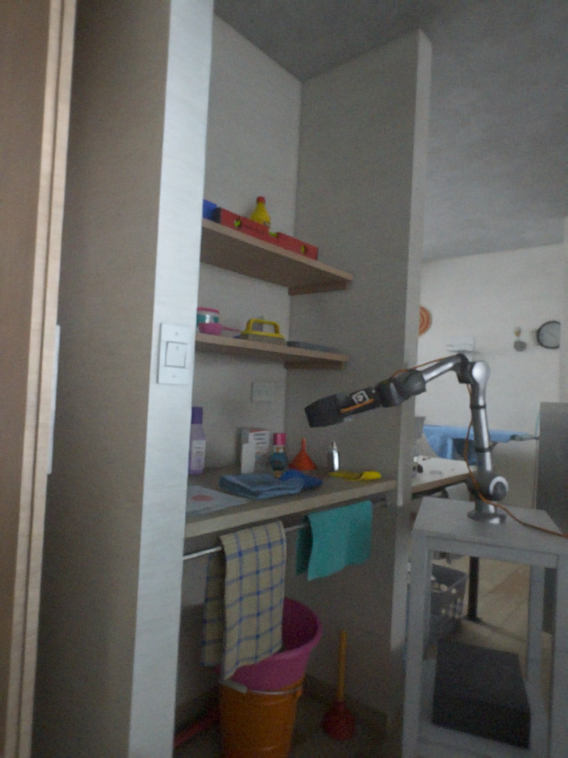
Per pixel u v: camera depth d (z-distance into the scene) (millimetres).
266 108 1905
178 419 989
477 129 2345
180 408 992
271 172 1935
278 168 1965
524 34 1724
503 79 1971
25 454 911
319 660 1860
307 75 2009
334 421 1422
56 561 1143
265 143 1906
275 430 1991
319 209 1965
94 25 1150
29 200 948
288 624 1722
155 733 966
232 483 1380
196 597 1706
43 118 922
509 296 4164
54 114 934
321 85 1989
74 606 1080
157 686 967
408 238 1706
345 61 1912
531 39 1746
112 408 1019
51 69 928
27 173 961
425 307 4649
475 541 1321
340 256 1888
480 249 4211
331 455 1762
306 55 1889
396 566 1692
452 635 2414
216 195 1728
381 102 1803
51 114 930
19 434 925
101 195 1090
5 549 942
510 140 2429
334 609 1828
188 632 1684
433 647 2289
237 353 1693
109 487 1011
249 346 1444
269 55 1900
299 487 1365
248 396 1871
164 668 979
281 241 1554
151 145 973
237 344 1408
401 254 1720
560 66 1878
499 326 4205
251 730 1464
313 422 1440
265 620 1209
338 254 1894
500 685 1447
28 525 918
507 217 3447
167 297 962
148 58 995
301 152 2040
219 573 1178
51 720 1122
